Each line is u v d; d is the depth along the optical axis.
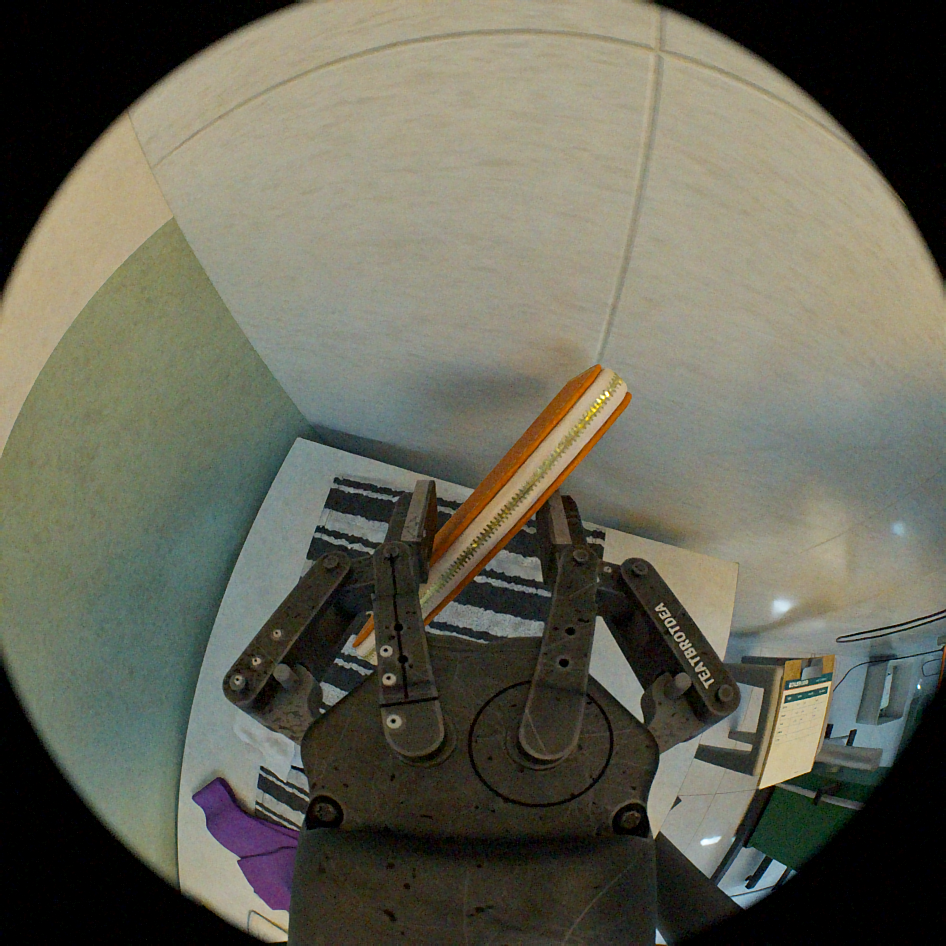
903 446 0.101
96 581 0.151
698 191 0.080
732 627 0.703
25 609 0.073
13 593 0.063
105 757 0.108
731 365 0.144
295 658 0.080
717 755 0.561
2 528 0.060
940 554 0.120
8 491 0.066
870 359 0.086
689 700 0.068
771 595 0.412
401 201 0.127
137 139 0.060
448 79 0.067
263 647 0.076
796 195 0.056
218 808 0.174
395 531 0.123
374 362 0.254
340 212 0.137
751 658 0.862
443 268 0.160
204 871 0.118
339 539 0.308
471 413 0.277
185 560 0.255
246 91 0.061
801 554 0.272
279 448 0.366
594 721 0.064
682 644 0.077
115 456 0.165
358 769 0.055
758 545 0.294
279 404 0.346
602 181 0.094
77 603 0.128
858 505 0.168
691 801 0.708
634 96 0.056
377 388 0.287
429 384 0.259
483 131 0.088
